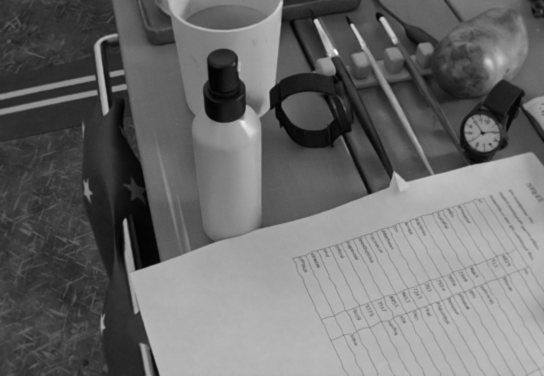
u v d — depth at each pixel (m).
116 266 0.510
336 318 0.400
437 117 0.491
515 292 0.410
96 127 0.596
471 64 0.479
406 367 0.380
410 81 0.529
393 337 0.392
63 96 1.567
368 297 0.409
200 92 0.473
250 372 0.378
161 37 0.545
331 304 0.406
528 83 0.531
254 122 0.368
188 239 0.435
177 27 0.439
